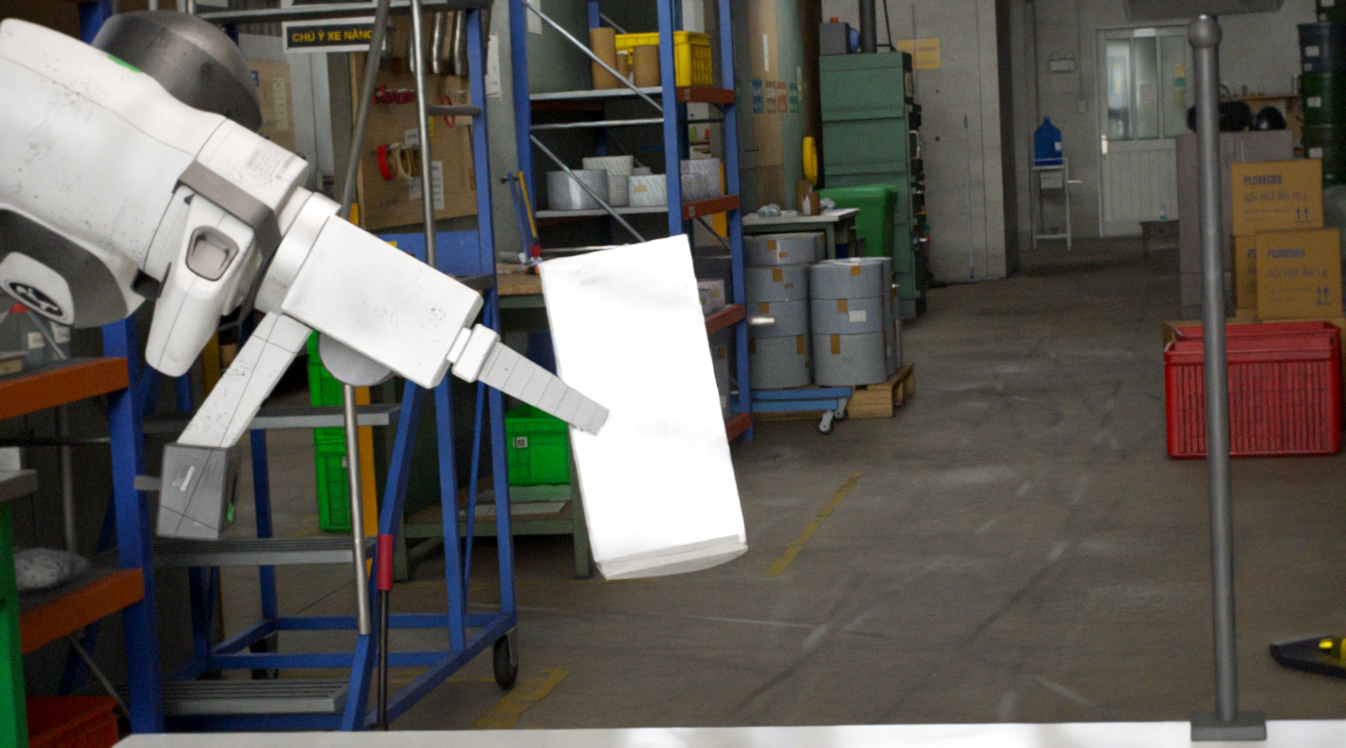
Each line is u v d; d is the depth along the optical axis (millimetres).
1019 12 25009
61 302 1386
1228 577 2134
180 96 1413
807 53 17319
